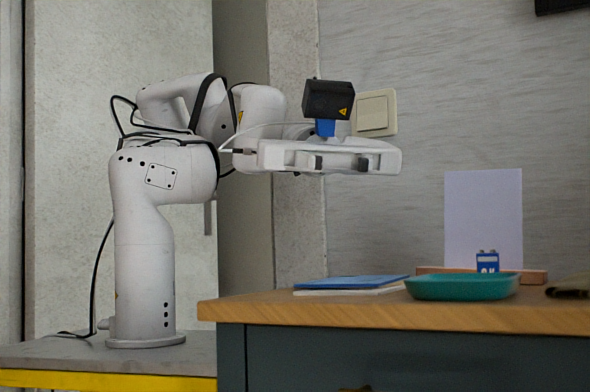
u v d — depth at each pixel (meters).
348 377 0.649
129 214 0.966
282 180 1.134
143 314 0.953
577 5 0.899
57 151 1.720
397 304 0.612
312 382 0.670
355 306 0.631
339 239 1.087
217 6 2.633
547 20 0.937
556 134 0.923
